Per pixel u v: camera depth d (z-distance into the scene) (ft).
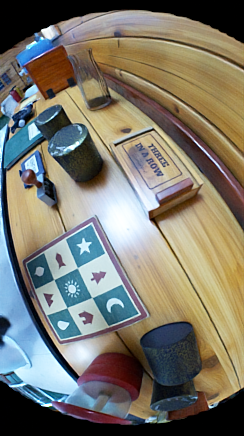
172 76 0.602
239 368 0.447
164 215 0.866
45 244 0.925
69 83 1.508
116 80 1.133
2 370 0.291
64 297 0.784
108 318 0.721
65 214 0.960
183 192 0.735
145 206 0.736
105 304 0.746
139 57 0.649
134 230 0.867
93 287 0.781
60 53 0.938
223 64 0.277
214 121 0.606
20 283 0.991
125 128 1.096
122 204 0.920
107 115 1.181
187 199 0.856
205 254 0.772
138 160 0.834
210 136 0.710
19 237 0.975
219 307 0.672
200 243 0.793
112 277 0.783
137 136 0.892
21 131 1.299
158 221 0.862
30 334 0.799
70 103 1.372
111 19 0.271
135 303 0.728
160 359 0.445
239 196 0.670
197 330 0.653
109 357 0.605
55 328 0.730
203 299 0.705
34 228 0.972
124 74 0.992
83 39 0.811
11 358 0.542
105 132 1.114
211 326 0.644
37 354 0.736
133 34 0.428
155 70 0.665
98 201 0.949
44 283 0.823
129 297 0.741
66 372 0.676
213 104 0.527
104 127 1.135
